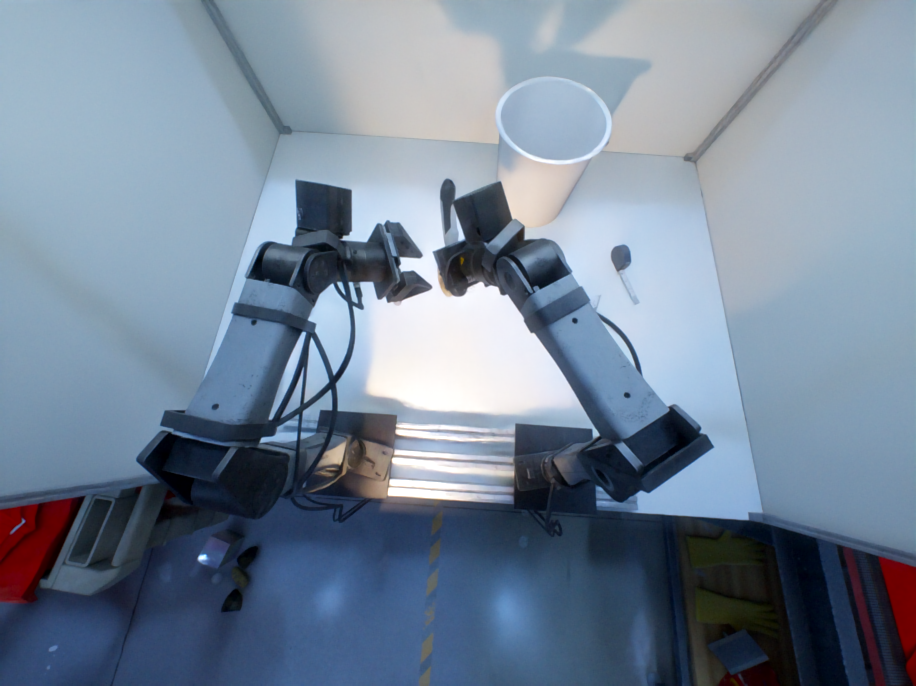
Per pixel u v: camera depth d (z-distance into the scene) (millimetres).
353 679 1286
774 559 1228
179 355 715
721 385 801
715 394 794
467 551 1429
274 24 752
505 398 782
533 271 324
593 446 349
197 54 704
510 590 1387
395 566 1407
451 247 475
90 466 553
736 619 1157
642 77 808
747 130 827
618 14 692
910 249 504
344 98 914
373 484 686
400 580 1391
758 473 734
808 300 652
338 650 1314
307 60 823
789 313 689
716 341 836
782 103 735
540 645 1330
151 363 651
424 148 1014
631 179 991
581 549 1438
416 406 773
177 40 655
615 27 714
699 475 736
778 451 692
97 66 521
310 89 895
